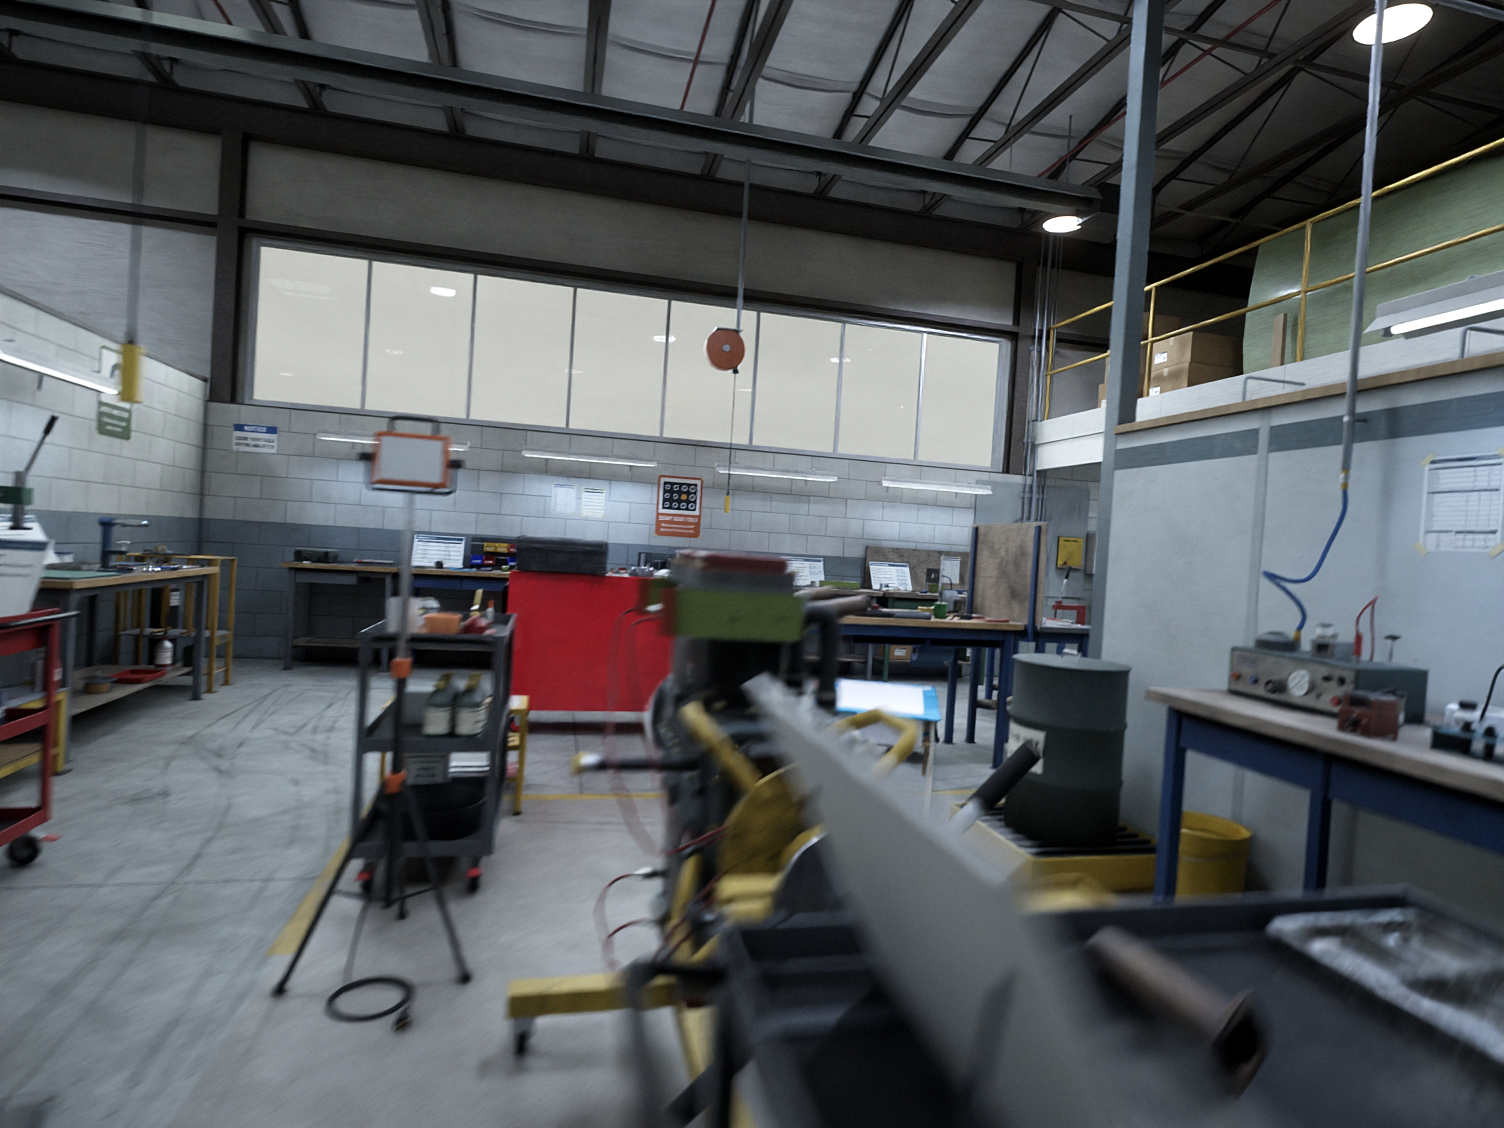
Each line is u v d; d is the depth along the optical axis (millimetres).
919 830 420
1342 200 7689
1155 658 3479
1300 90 7144
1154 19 3774
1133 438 3689
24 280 6831
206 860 2955
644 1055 569
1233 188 7585
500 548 7468
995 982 395
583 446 7797
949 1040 607
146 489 6108
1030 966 348
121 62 6942
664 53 6794
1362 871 2558
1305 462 2834
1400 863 2447
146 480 6101
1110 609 3776
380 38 6673
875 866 576
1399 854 2452
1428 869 2370
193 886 2743
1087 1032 330
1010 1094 495
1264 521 2984
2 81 6684
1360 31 4595
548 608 5035
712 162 7790
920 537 8643
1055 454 8533
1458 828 1710
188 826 3263
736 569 1546
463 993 2210
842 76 7036
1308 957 843
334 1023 2043
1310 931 902
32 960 2240
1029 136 7711
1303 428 2848
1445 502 2379
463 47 6787
